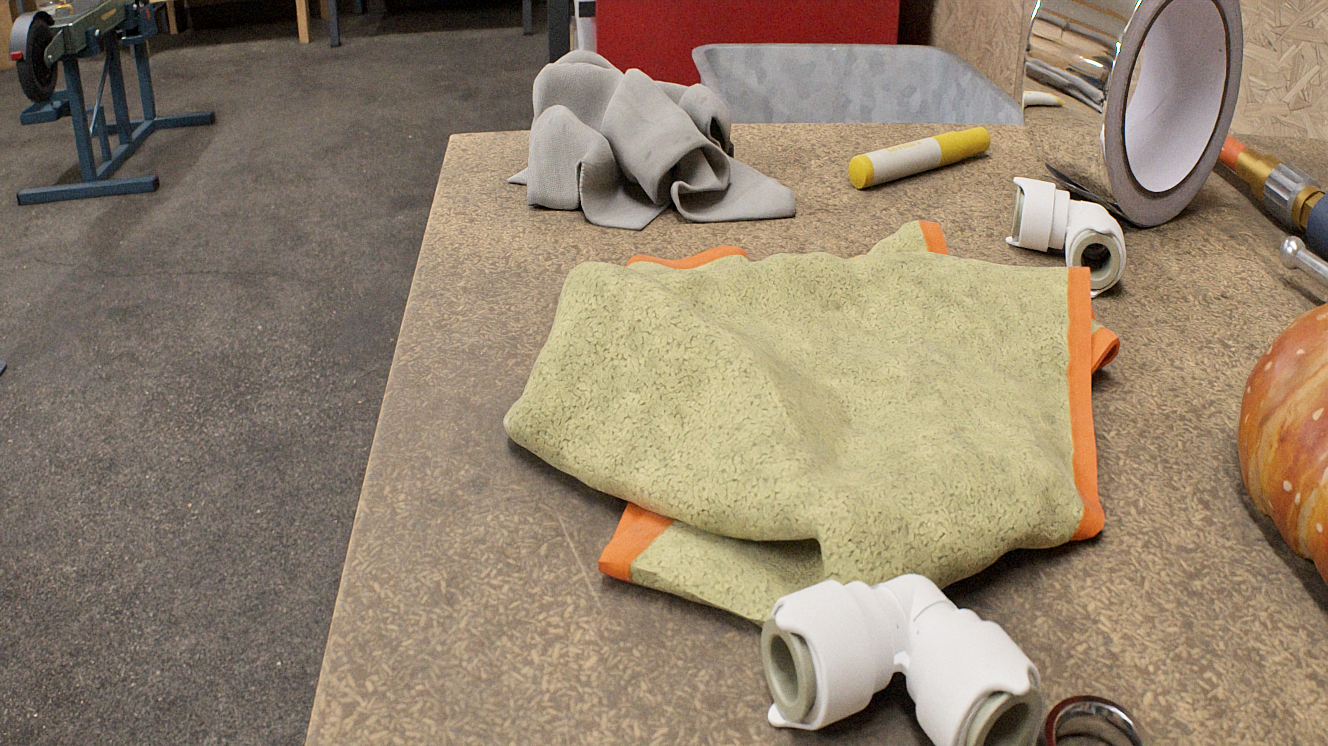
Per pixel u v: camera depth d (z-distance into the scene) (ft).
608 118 1.434
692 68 4.737
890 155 1.508
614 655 0.750
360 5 16.765
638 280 0.941
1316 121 2.199
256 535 5.729
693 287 1.038
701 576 0.781
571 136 1.413
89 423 6.661
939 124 1.775
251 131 11.792
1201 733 0.671
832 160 1.607
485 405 1.025
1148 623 0.764
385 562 0.831
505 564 0.831
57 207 10.030
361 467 6.282
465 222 1.402
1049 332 1.054
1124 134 1.312
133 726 4.540
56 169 11.034
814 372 0.961
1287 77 2.297
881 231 1.381
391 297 8.161
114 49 10.764
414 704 0.708
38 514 5.828
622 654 0.751
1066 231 1.287
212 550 5.611
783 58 4.212
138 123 11.975
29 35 8.753
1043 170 1.599
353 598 0.795
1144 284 1.263
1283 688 0.699
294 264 8.697
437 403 1.028
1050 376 1.011
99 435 6.542
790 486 0.761
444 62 14.062
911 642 0.679
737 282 1.056
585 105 1.521
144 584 5.357
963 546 0.761
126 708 4.628
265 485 6.119
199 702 4.690
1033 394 0.975
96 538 5.663
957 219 1.421
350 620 0.775
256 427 6.636
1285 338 0.852
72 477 6.148
